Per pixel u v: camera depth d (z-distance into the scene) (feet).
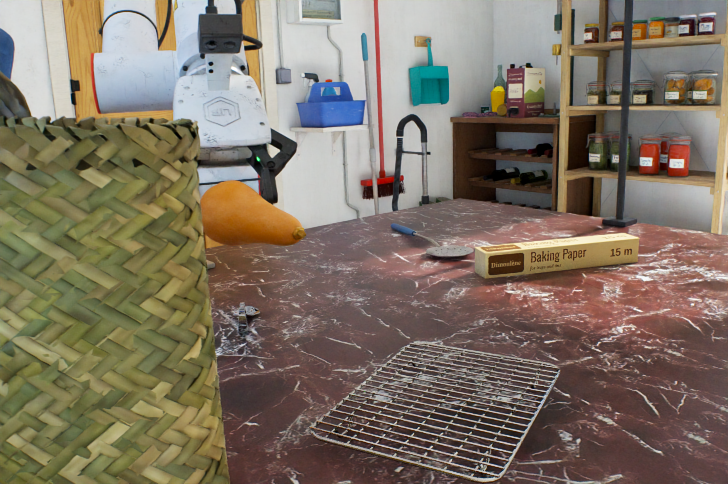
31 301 0.769
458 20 12.004
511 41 12.443
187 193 0.811
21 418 0.804
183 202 0.806
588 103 10.297
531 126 12.359
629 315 2.936
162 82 2.623
